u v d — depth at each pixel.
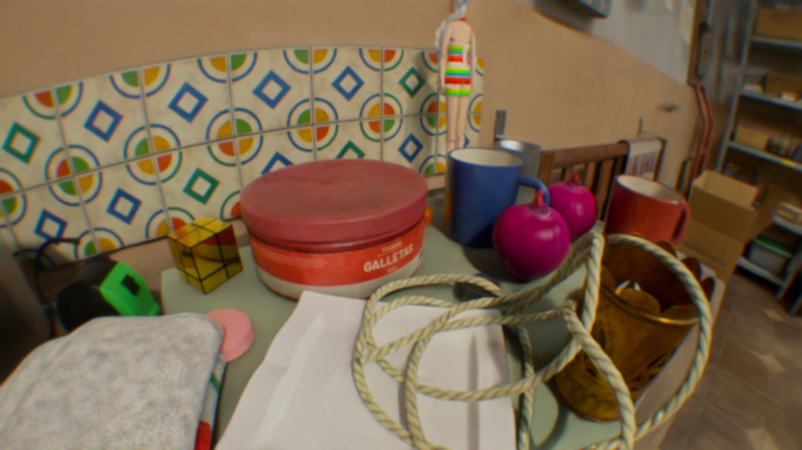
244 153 0.375
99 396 0.103
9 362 0.134
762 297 1.390
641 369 0.134
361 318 0.235
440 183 0.590
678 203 0.248
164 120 0.301
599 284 0.142
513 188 0.324
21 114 0.197
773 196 1.451
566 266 0.204
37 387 0.091
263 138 0.381
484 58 0.518
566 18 0.603
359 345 0.203
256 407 0.157
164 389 0.117
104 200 0.289
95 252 0.300
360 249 0.243
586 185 0.705
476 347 0.206
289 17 0.339
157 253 0.360
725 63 1.550
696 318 0.114
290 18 0.340
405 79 0.456
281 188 0.288
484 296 0.254
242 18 0.309
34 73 0.196
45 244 0.153
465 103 0.402
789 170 1.363
